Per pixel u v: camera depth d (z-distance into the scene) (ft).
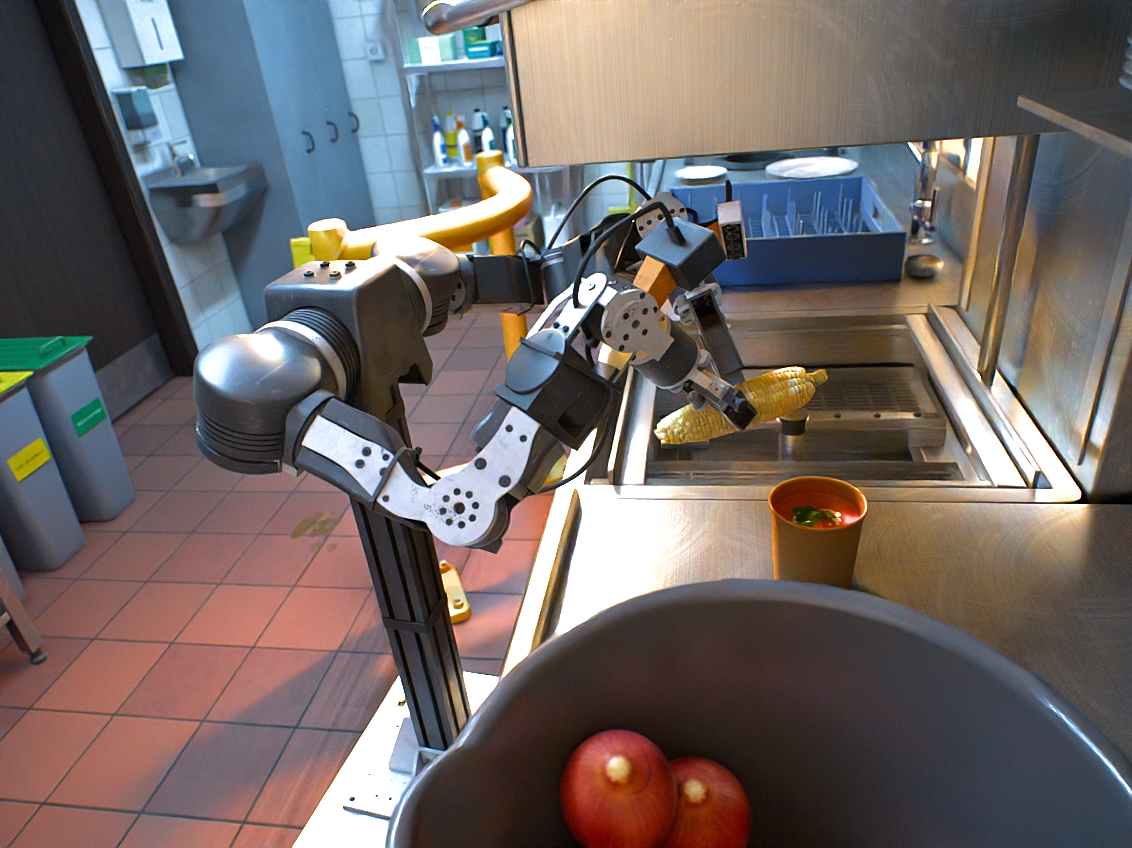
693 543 3.095
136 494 9.564
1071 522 2.984
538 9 2.517
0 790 5.958
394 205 15.614
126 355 11.572
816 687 1.702
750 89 2.536
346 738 6.065
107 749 6.199
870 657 1.617
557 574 2.936
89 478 8.773
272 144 12.344
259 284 13.616
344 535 8.399
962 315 4.698
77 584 8.107
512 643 2.620
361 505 3.051
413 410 10.797
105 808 5.729
